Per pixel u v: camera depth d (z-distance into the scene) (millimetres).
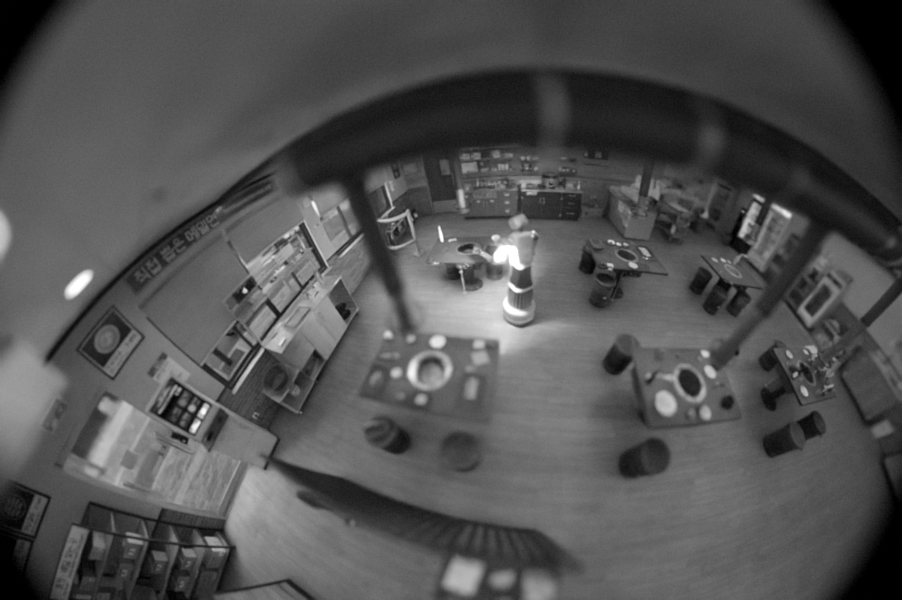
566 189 4530
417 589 1006
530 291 2677
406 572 1135
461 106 471
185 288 1398
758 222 1103
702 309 2262
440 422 2228
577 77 556
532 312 2830
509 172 5121
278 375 2446
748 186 257
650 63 279
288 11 102
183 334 1386
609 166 4062
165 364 1177
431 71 596
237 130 437
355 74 453
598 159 4058
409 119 525
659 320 2418
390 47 334
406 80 657
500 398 2297
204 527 1024
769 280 1868
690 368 1240
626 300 2841
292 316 2711
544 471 1639
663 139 330
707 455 1049
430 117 509
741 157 209
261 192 2151
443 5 186
